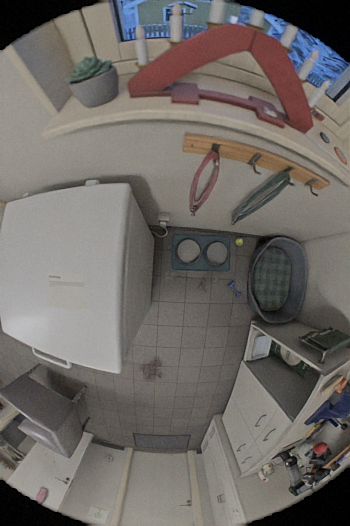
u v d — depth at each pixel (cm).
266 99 16.1
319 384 30.7
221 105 15.9
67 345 35.9
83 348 35.9
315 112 13.8
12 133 15.6
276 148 25.1
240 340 119.4
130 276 47.0
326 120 13.8
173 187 55.3
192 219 93.8
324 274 80.0
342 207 36.1
